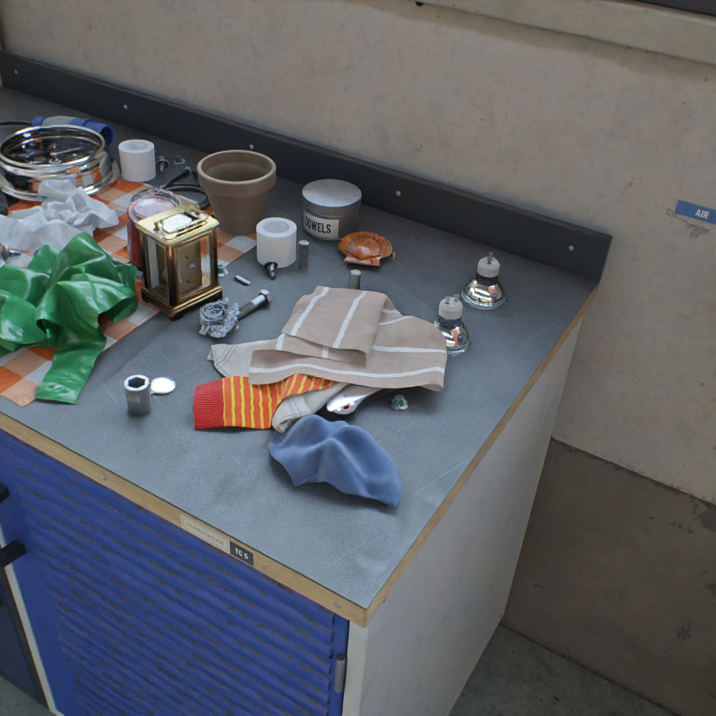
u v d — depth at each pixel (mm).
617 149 1159
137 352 1028
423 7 1201
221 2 1376
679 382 1293
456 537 1033
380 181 1324
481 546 1209
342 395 963
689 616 1525
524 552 1666
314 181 1290
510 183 1270
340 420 945
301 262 1194
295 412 906
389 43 1257
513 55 1168
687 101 1080
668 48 1027
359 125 1358
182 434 918
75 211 1268
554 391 1282
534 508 1590
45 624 1287
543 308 1154
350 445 866
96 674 1271
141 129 1542
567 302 1169
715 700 1599
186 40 1454
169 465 880
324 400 945
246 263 1204
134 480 860
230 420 924
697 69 1055
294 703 986
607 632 1658
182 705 1166
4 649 1456
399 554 803
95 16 1535
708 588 1469
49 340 980
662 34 1023
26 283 1068
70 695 1397
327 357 996
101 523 1001
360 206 1361
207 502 842
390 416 960
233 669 1020
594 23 1057
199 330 1070
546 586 1682
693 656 1570
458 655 1386
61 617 1233
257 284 1162
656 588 1532
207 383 964
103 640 1187
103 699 1323
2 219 1217
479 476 1023
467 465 904
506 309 1147
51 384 959
